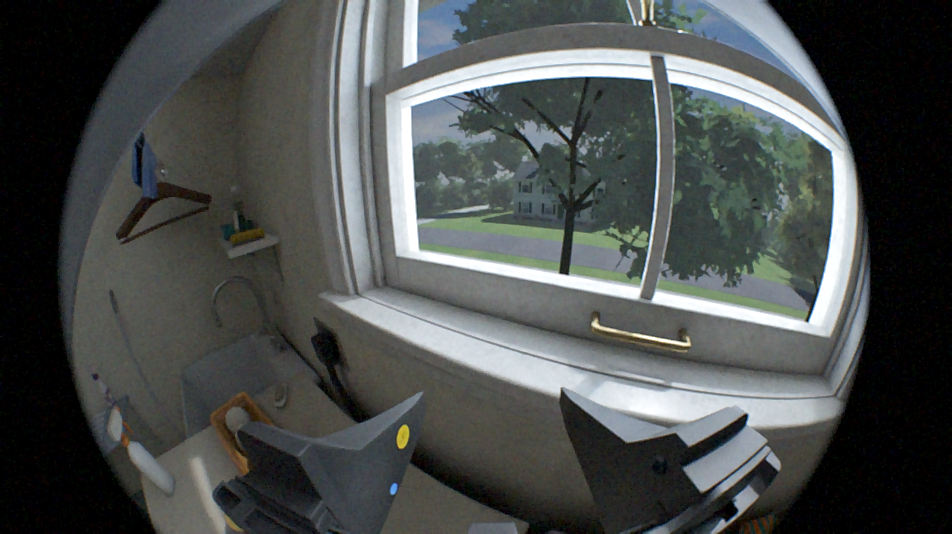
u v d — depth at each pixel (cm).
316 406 46.4
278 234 52.9
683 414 12.2
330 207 31.6
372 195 33.9
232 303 79.7
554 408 17.6
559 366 20.4
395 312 31.0
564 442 24.0
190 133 45.8
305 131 32.4
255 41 39.1
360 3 20.7
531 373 20.0
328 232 33.8
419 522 24.6
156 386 38.3
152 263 42.3
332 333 47.9
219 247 71.7
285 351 78.4
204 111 47.6
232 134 64.1
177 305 54.5
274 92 37.1
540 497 31.3
